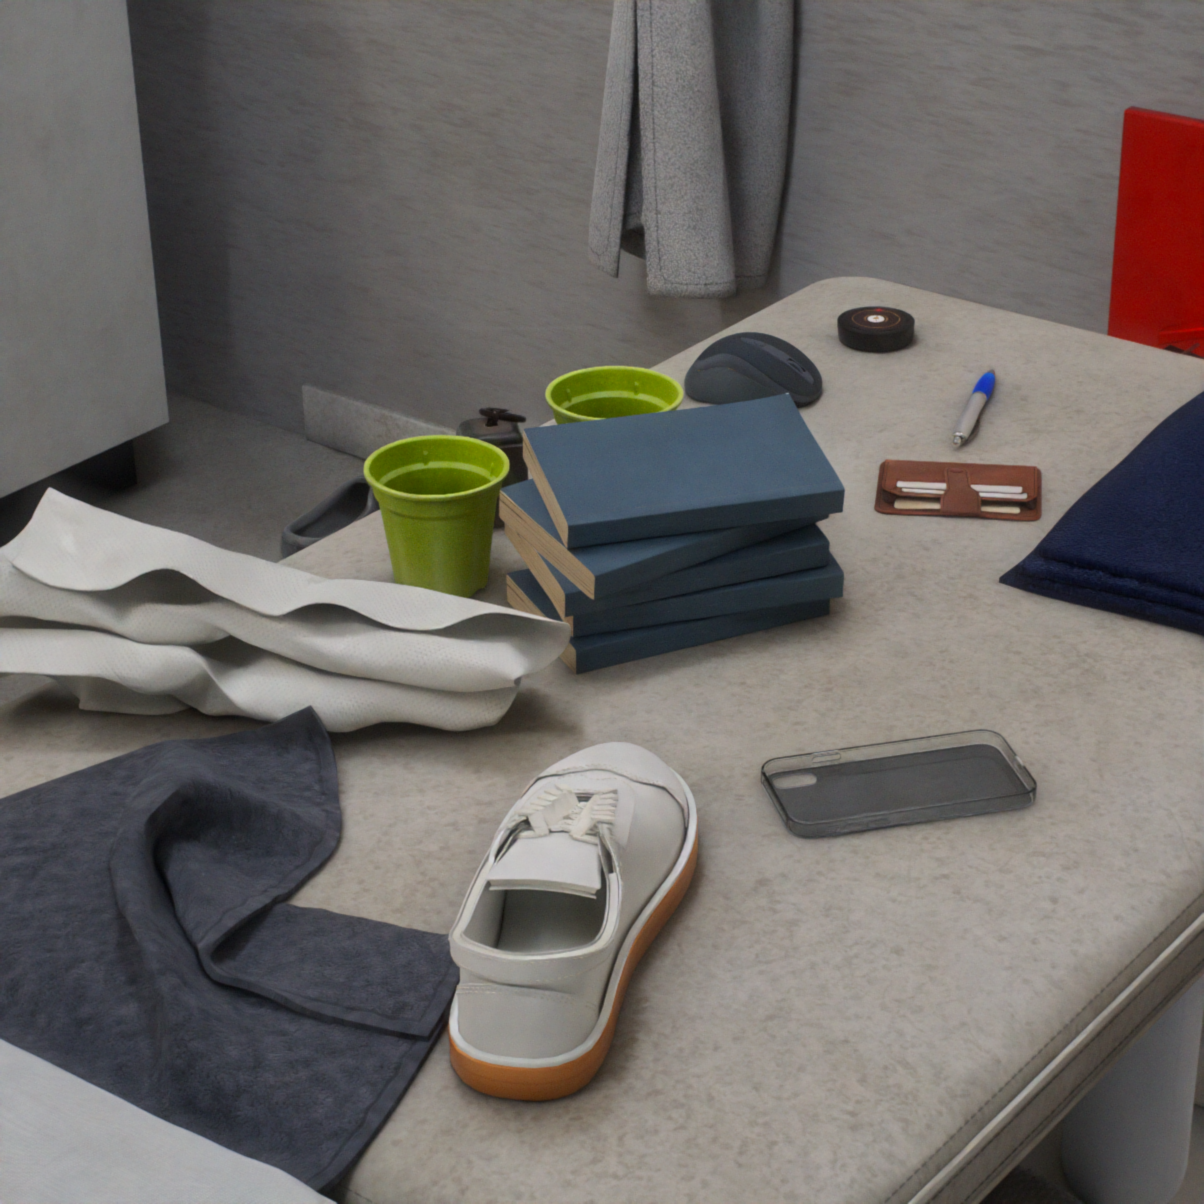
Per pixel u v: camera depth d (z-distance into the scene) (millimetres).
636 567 1624
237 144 3378
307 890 1447
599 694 1630
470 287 3215
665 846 1411
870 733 1583
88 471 3313
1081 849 1475
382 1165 1260
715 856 1469
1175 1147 1798
